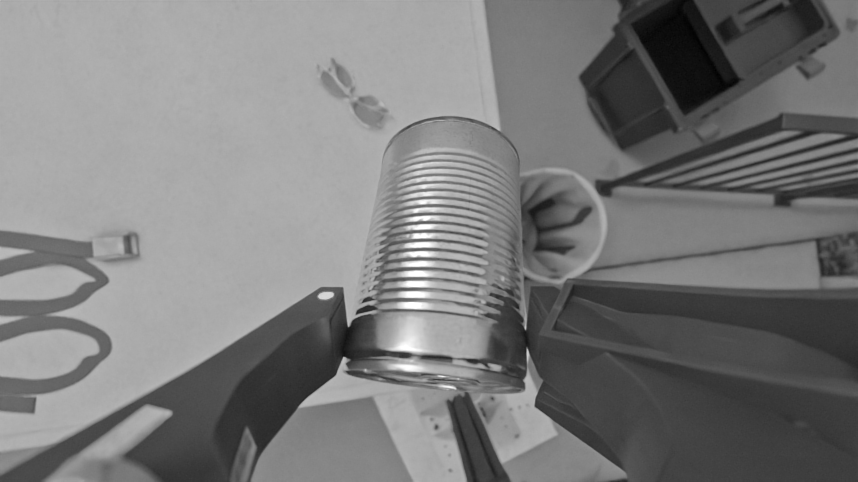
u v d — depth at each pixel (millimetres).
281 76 496
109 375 472
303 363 100
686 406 67
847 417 57
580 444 1261
